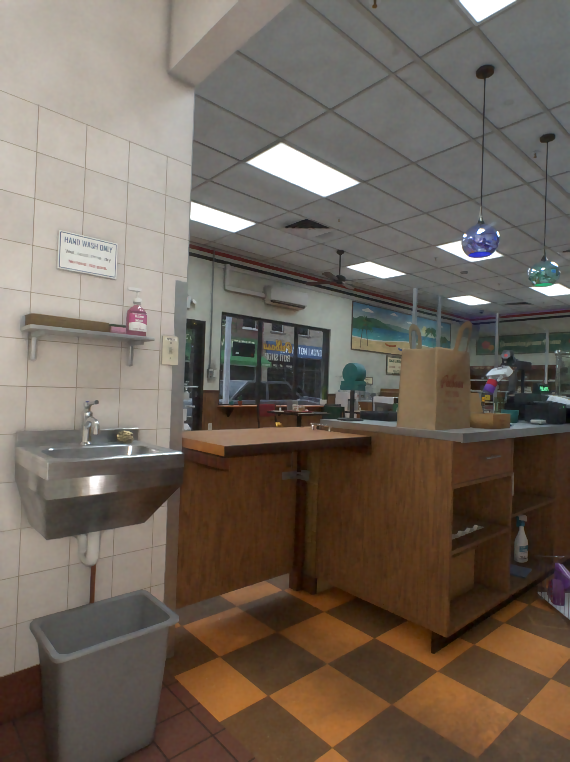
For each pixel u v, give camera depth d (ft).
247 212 19.836
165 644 4.560
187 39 5.551
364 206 18.764
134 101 5.623
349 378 7.978
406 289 33.490
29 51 4.857
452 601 7.159
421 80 11.097
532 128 12.915
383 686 5.598
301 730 4.828
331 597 7.958
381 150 14.374
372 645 6.495
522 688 5.653
